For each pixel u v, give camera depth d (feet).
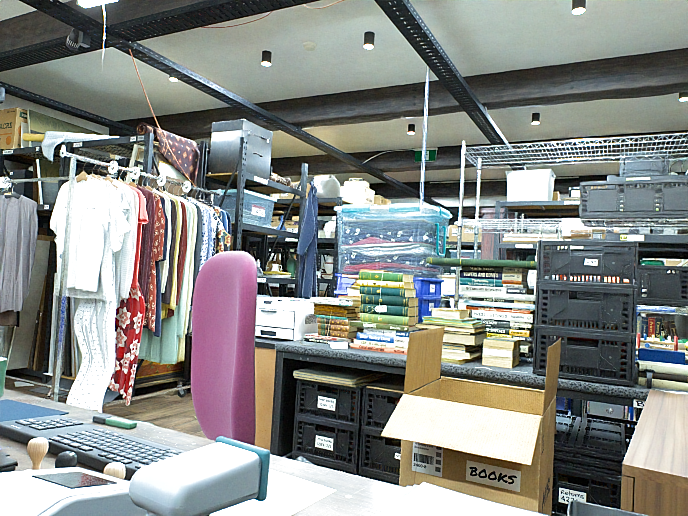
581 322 6.902
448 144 23.882
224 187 17.560
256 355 9.461
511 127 20.865
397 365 7.793
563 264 6.879
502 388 6.485
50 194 17.001
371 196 24.460
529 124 20.362
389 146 24.819
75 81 18.487
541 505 5.227
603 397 6.589
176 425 12.227
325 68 16.097
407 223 10.923
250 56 15.532
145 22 11.495
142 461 2.919
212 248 13.501
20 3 13.145
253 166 16.114
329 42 14.321
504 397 6.467
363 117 17.874
